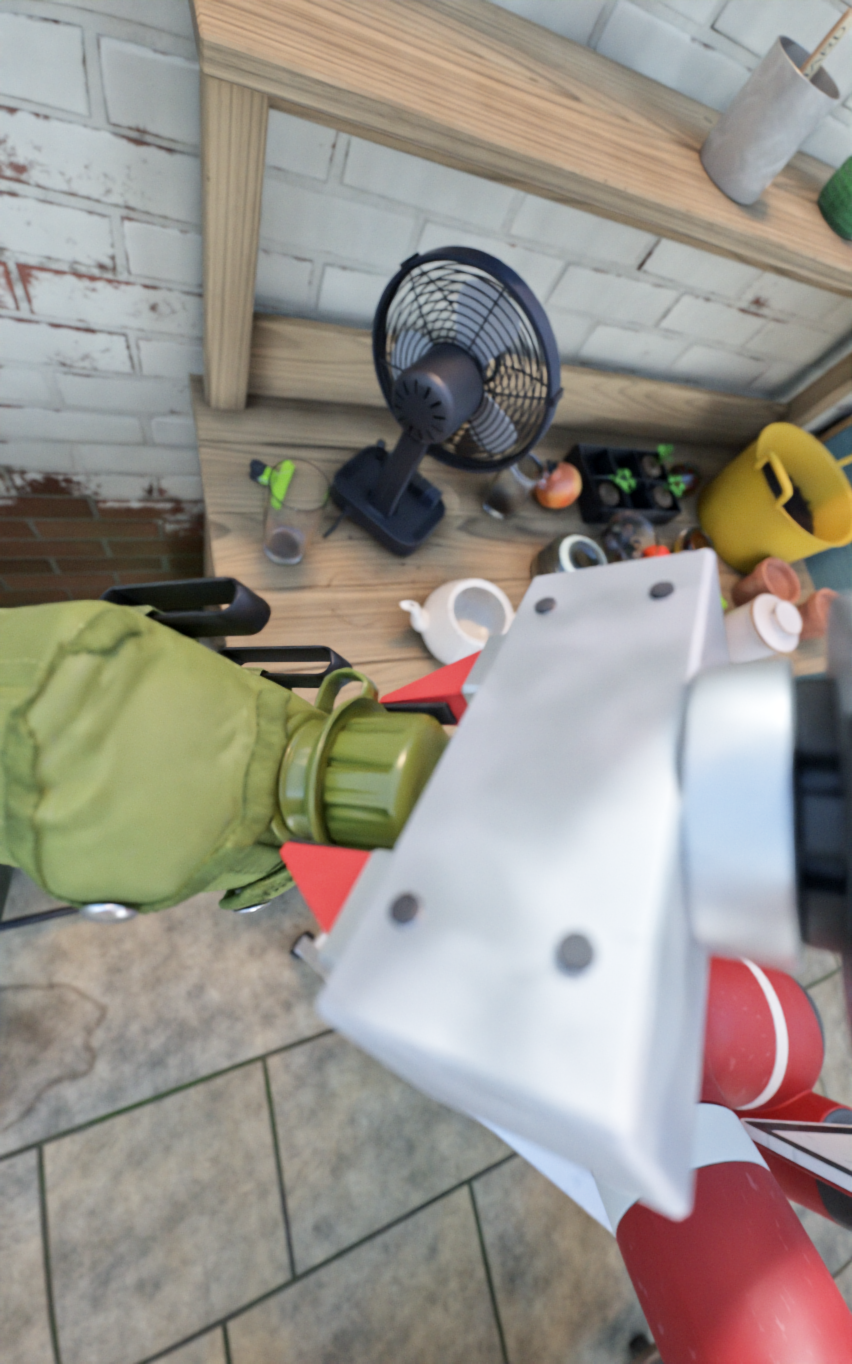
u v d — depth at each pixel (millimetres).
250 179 495
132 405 815
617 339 898
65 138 507
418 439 589
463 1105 96
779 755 81
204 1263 1145
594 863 85
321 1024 1352
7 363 710
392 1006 81
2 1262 1036
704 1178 306
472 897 90
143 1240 1120
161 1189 1152
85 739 125
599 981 72
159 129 516
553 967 76
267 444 760
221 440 733
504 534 872
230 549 693
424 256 514
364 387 801
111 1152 1139
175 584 171
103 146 519
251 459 740
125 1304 1083
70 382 755
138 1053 1202
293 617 697
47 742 122
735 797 82
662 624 122
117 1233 1108
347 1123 1313
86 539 1113
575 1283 1401
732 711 89
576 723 110
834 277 592
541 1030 70
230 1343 1125
